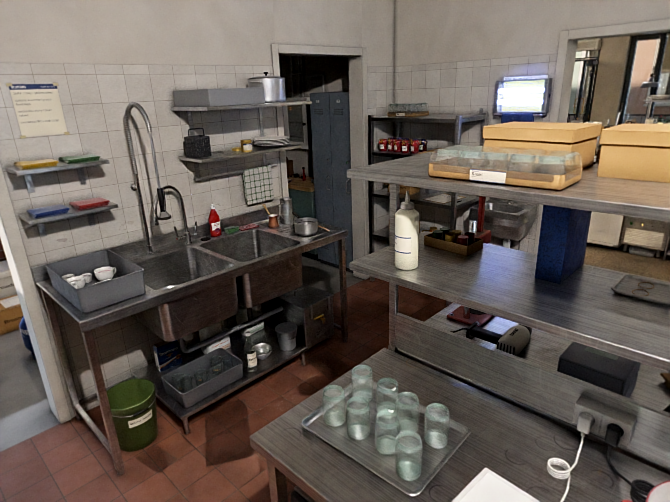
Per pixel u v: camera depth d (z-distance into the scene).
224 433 2.598
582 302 1.146
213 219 3.089
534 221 3.700
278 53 3.283
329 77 4.830
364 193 4.298
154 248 2.910
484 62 3.647
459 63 3.793
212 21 2.893
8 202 2.311
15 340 3.703
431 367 1.646
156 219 2.670
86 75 2.450
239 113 3.166
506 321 1.915
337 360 3.249
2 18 2.159
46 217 2.265
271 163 3.453
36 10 2.244
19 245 2.384
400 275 1.353
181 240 3.033
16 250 2.379
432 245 1.572
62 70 2.368
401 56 4.160
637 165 1.063
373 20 3.922
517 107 3.548
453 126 3.978
